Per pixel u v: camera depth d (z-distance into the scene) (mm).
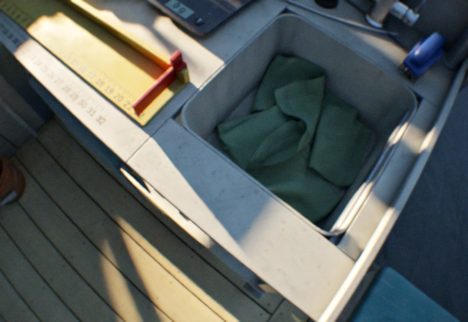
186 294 1231
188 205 450
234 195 458
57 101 573
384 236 420
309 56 655
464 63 548
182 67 495
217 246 1021
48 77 525
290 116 660
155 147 481
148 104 494
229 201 454
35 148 1439
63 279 1224
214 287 1245
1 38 562
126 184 711
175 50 552
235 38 566
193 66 539
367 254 410
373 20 589
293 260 426
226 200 455
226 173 470
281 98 663
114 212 1342
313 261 426
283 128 631
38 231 1292
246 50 569
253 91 712
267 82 710
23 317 1151
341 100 683
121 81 518
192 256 1288
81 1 559
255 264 423
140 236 1309
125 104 502
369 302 889
